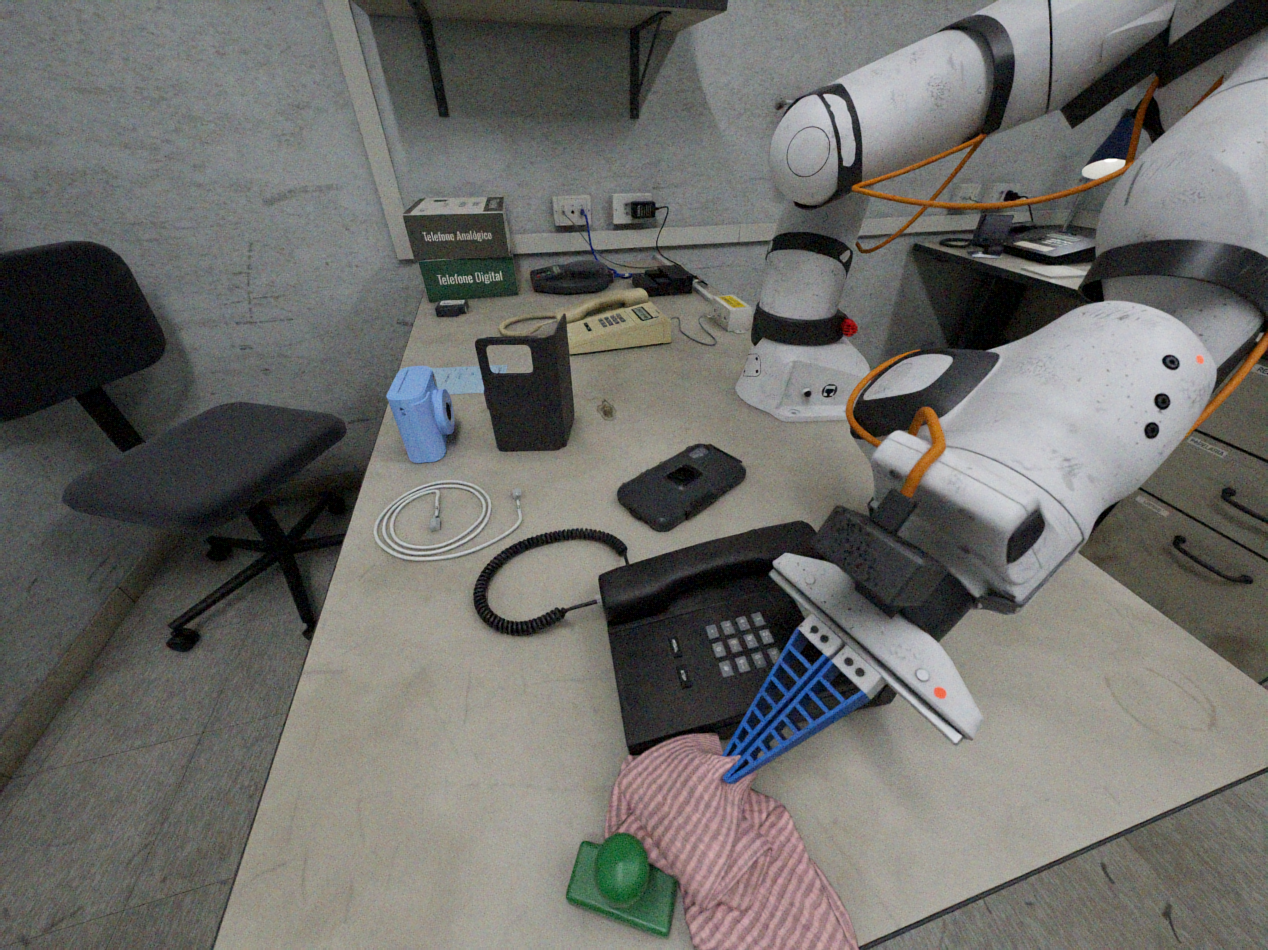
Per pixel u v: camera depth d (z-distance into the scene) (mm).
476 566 461
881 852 283
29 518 1070
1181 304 303
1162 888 827
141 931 775
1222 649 1089
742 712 311
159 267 1188
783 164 489
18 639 1010
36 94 970
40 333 963
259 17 988
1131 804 304
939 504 203
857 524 198
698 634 360
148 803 919
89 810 909
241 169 1121
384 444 632
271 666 1150
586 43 1152
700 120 1314
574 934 254
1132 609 426
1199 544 1099
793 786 311
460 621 411
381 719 344
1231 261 277
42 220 1082
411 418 557
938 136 472
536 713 348
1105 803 304
